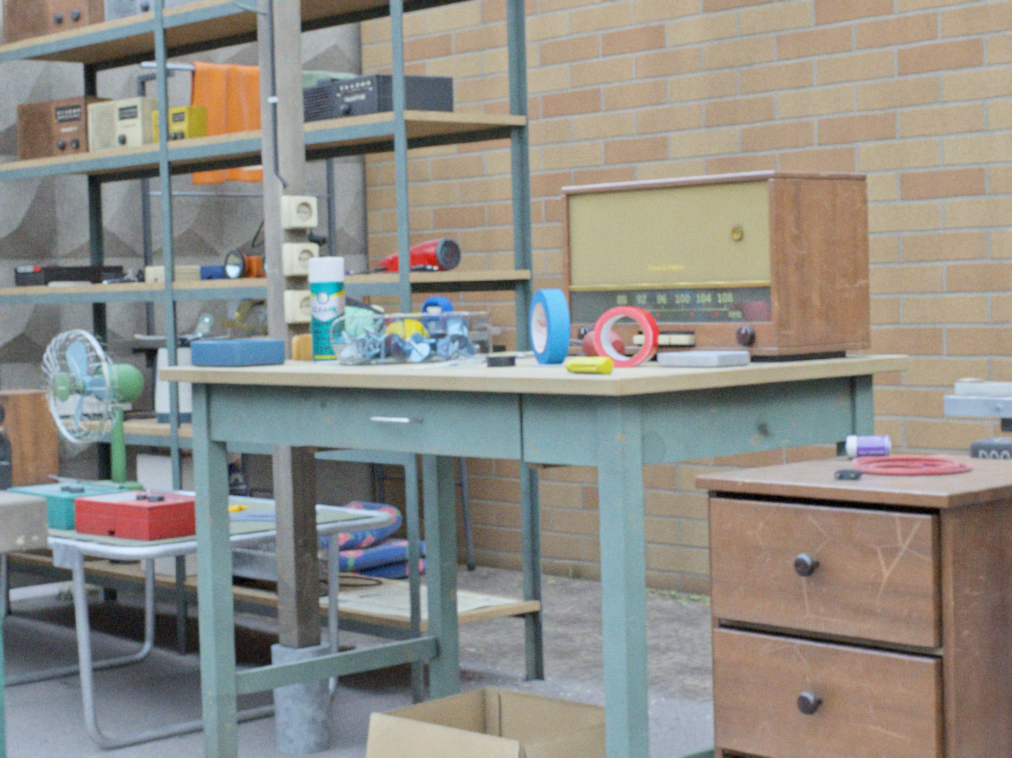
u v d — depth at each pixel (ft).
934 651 8.030
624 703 8.998
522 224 14.309
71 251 19.123
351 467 21.525
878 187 16.366
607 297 10.599
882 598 8.137
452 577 12.719
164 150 15.637
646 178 18.316
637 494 9.015
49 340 18.965
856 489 8.199
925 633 7.986
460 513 20.537
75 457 19.199
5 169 17.591
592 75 18.767
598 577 19.067
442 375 9.626
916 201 16.092
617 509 8.966
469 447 9.733
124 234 19.483
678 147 17.999
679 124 17.975
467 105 20.117
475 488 20.339
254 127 19.550
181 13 15.373
